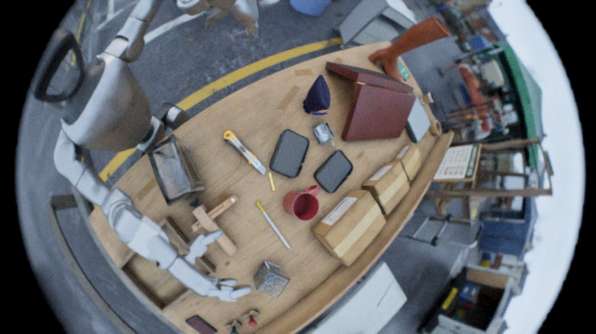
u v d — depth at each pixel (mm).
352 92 680
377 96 529
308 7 1469
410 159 714
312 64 618
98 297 402
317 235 547
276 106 561
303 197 580
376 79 510
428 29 396
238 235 504
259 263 521
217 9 223
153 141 483
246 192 519
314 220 595
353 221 534
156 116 508
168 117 541
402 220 625
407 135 803
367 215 555
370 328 832
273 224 537
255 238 522
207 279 229
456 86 3101
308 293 577
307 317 469
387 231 632
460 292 2119
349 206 552
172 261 201
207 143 481
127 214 164
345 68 525
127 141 321
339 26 1617
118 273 759
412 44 517
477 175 990
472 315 2013
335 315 733
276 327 479
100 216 317
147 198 403
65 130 104
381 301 844
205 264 422
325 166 600
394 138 760
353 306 773
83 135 150
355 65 700
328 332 715
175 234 396
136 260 360
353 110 545
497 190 999
